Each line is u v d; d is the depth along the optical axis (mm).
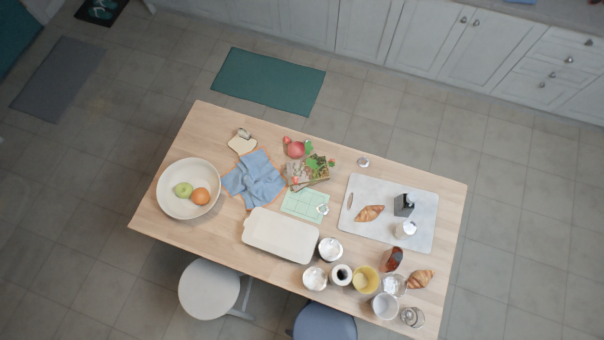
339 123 2545
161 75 2747
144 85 2718
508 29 1902
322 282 1177
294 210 1380
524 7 1731
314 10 2281
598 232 2207
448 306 2076
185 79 2727
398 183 1411
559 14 1708
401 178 1419
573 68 1973
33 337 2081
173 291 2153
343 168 1442
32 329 2097
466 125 2509
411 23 2099
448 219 1352
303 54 2780
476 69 2251
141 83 2725
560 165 2377
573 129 2472
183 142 1508
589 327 2012
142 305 2129
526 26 1848
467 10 1877
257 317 2085
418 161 2419
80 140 2558
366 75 2690
